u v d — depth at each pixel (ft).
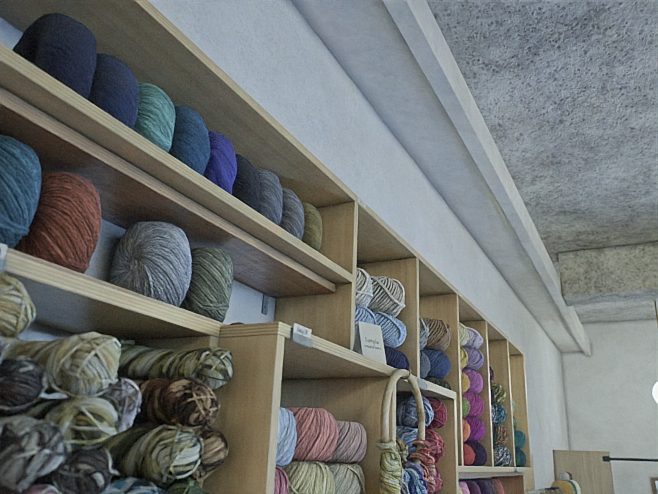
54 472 1.786
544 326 16.975
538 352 15.960
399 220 7.108
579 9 6.502
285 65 4.997
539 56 7.288
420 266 5.734
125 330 2.652
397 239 5.063
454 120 6.672
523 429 9.623
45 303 2.214
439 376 5.955
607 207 11.406
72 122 2.237
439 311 6.618
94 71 2.521
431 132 7.242
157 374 2.498
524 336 14.219
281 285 4.028
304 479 2.934
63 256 2.236
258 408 2.496
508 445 8.388
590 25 6.730
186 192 2.802
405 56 5.898
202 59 2.869
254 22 4.623
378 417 3.671
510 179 8.822
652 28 6.723
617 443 18.917
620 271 13.119
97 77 2.494
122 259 2.845
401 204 7.249
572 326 16.123
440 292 6.580
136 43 2.756
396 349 5.259
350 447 3.367
